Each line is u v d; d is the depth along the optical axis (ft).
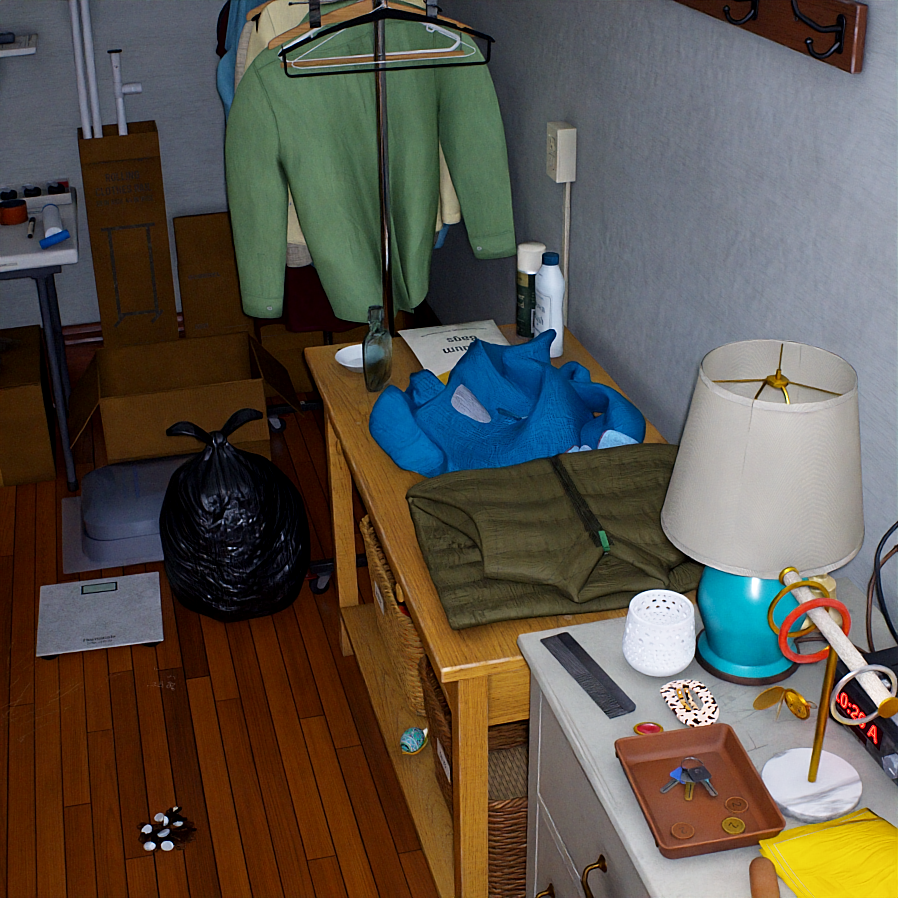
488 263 11.628
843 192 5.794
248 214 9.943
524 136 10.142
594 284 9.093
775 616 5.163
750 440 4.735
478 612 6.137
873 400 5.799
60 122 12.825
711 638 5.376
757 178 6.568
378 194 9.539
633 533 6.402
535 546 6.322
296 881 8.133
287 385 12.931
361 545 11.599
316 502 12.258
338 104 9.535
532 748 5.859
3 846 8.361
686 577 6.336
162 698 9.744
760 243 6.641
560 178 9.139
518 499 6.675
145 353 13.037
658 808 4.702
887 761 4.728
